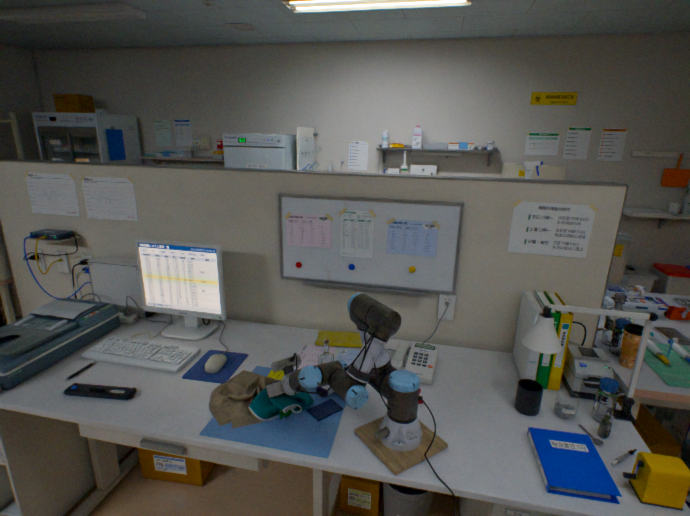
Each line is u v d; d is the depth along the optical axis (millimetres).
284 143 3794
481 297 1745
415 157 4202
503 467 1141
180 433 1245
